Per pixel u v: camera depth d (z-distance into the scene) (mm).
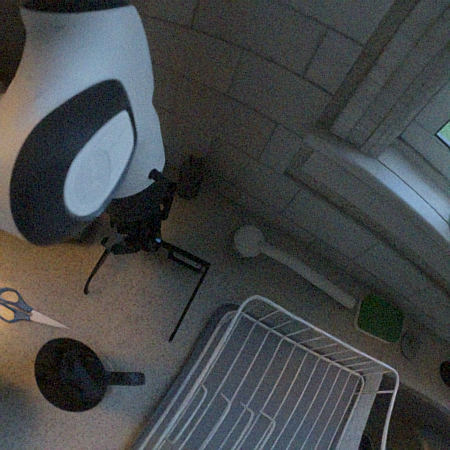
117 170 173
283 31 257
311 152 382
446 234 309
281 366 403
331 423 366
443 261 360
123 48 149
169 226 473
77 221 149
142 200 288
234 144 426
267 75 314
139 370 355
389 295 497
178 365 373
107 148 154
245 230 449
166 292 420
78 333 356
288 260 443
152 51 354
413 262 418
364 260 467
